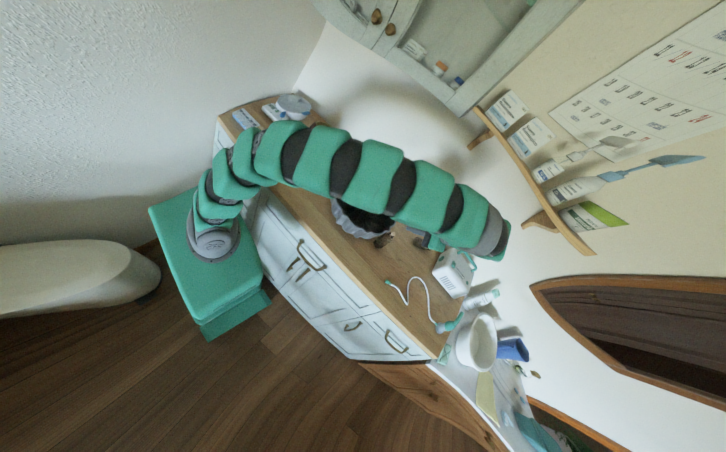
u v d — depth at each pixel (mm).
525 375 1041
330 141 277
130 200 754
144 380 845
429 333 803
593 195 579
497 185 783
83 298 708
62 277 664
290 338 1317
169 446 820
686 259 594
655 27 458
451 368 859
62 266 673
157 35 505
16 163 573
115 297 798
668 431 915
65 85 506
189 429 845
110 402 811
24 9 453
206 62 581
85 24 471
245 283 548
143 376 847
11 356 809
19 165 577
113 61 503
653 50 460
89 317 868
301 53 846
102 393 813
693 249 580
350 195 276
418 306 839
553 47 493
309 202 818
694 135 489
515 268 889
